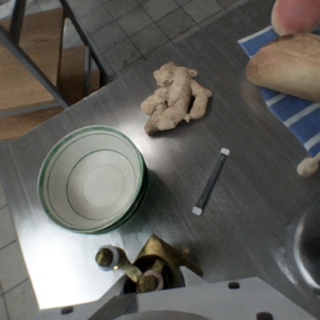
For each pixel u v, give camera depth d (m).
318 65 0.346
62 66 1.329
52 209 0.334
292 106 0.416
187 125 0.439
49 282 0.381
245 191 0.381
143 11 1.745
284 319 0.095
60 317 0.123
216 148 0.414
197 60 0.486
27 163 0.466
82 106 0.493
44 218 0.420
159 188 0.405
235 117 0.428
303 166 0.355
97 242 0.391
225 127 0.425
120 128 0.460
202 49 0.494
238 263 0.347
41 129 0.490
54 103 0.989
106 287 0.365
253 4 0.514
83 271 0.378
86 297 0.364
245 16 0.506
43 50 1.077
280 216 0.360
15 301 1.177
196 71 0.444
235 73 0.461
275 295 0.117
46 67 1.036
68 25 1.825
